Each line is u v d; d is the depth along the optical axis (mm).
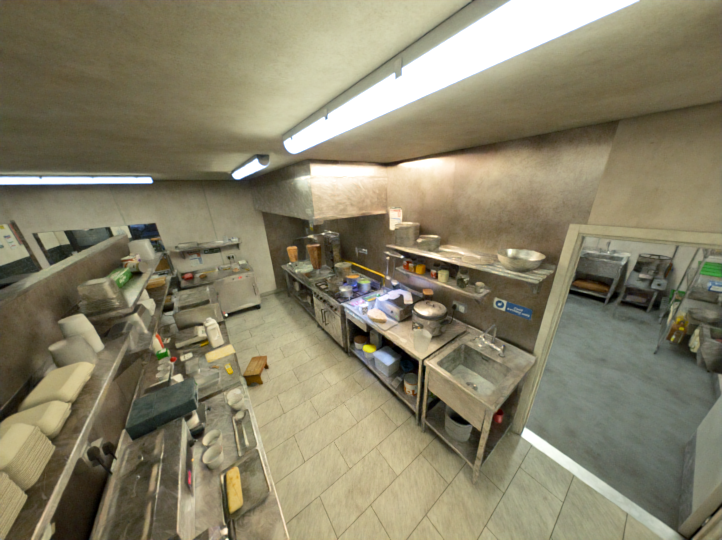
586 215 1438
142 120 944
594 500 1705
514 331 1980
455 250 2262
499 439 1958
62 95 698
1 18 403
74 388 835
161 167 2330
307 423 2366
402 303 2583
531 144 1577
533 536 1543
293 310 4684
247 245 4878
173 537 831
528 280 1499
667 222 1195
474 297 2000
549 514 1643
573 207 1479
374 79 631
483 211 1950
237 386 1748
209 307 2549
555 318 1707
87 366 936
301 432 2279
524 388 2014
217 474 1203
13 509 531
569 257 1545
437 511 1682
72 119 900
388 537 1565
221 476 1190
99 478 1118
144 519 871
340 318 3069
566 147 1438
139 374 1865
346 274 3682
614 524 1582
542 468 1910
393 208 2828
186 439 1223
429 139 1535
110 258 1960
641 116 1182
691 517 1466
